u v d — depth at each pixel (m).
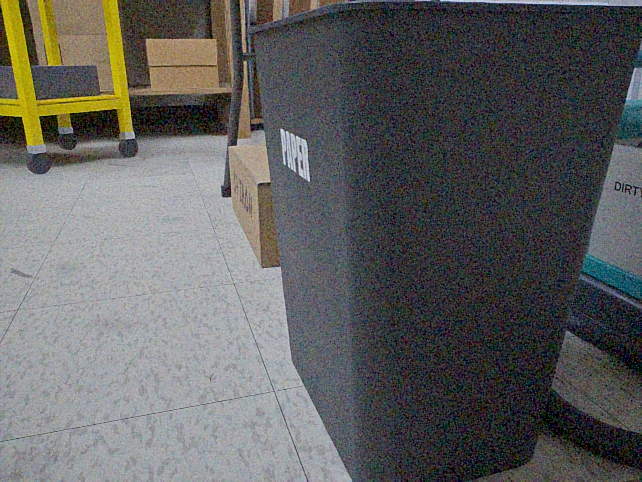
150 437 0.500
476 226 0.349
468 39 0.300
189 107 2.975
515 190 0.348
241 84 1.258
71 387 0.578
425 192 0.327
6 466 0.466
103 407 0.544
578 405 0.540
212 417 0.527
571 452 0.476
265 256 0.898
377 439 0.395
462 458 0.427
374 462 0.404
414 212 0.330
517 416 0.429
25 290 0.825
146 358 0.633
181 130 2.714
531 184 0.350
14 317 0.738
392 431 0.392
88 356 0.639
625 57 0.337
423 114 0.308
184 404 0.548
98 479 0.450
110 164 1.833
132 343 0.667
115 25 1.821
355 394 0.390
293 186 0.461
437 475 0.425
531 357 0.410
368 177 0.317
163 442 0.493
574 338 0.669
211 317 0.733
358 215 0.330
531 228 0.364
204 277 0.868
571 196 0.364
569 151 0.350
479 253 0.357
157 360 0.629
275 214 0.559
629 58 0.339
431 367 0.381
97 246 1.019
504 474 0.451
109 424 0.518
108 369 0.611
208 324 0.713
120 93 1.883
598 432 0.464
